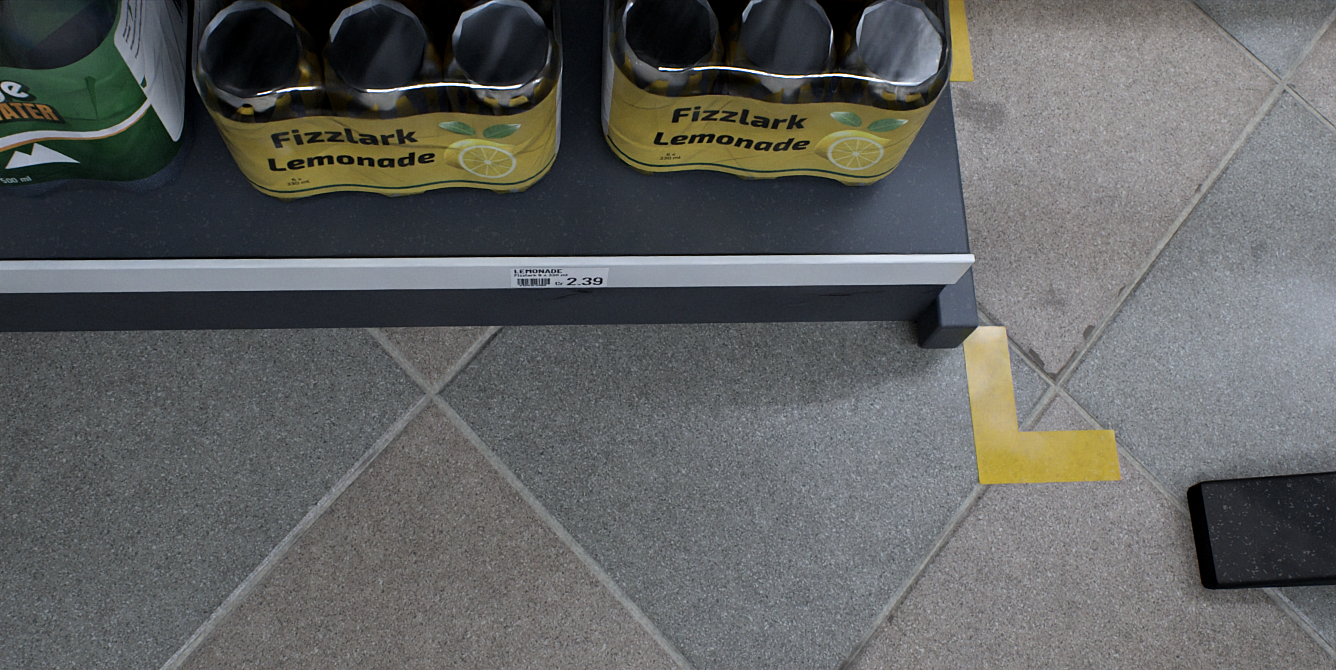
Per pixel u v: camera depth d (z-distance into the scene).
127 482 0.780
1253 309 0.895
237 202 0.705
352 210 0.710
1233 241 0.910
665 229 0.726
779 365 0.847
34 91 0.583
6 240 0.685
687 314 0.815
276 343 0.816
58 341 0.802
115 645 0.751
